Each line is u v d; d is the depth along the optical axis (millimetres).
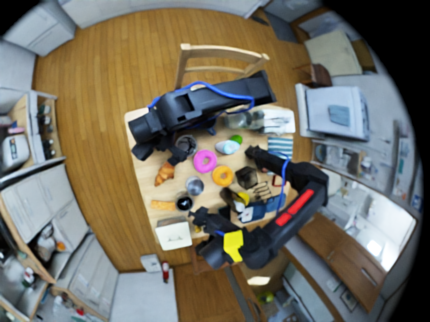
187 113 216
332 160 1093
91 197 1290
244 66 904
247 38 714
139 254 1684
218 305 1199
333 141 1100
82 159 1118
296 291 2081
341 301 506
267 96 218
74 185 1205
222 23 617
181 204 662
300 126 1213
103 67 769
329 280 856
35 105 516
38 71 499
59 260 848
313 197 203
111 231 1490
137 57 788
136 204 1392
